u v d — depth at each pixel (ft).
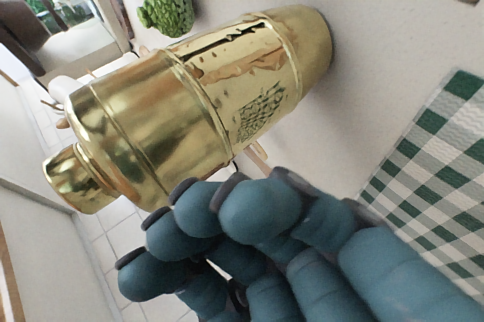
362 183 0.840
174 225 0.199
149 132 0.415
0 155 2.046
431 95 0.489
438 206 0.628
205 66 0.455
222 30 0.502
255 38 0.494
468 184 0.530
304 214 0.174
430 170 0.584
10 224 1.629
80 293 1.807
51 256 1.783
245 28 0.503
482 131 0.450
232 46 0.478
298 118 0.928
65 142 2.935
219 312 0.265
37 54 2.646
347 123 0.730
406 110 0.554
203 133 0.458
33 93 3.405
